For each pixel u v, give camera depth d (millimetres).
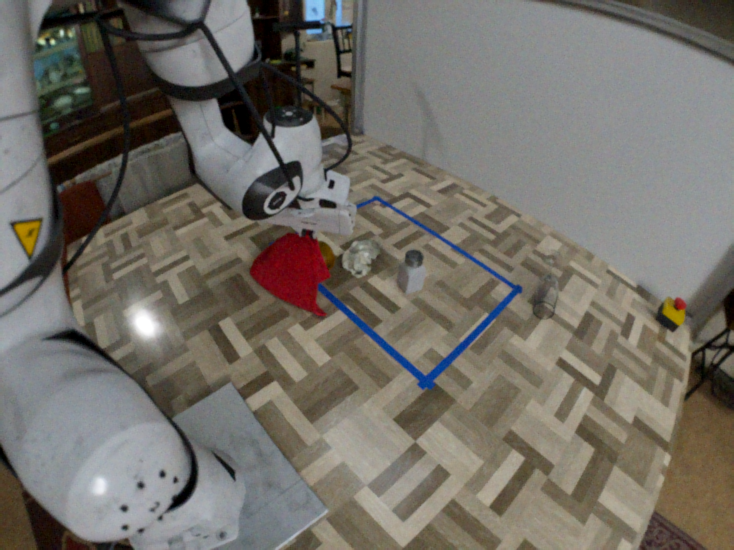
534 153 894
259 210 439
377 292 741
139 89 2071
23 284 111
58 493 101
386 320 685
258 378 575
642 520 360
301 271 713
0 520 650
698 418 1105
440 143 1153
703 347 1240
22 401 118
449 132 1097
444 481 453
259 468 444
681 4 1549
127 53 1821
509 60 792
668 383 555
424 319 690
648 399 532
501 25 743
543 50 700
